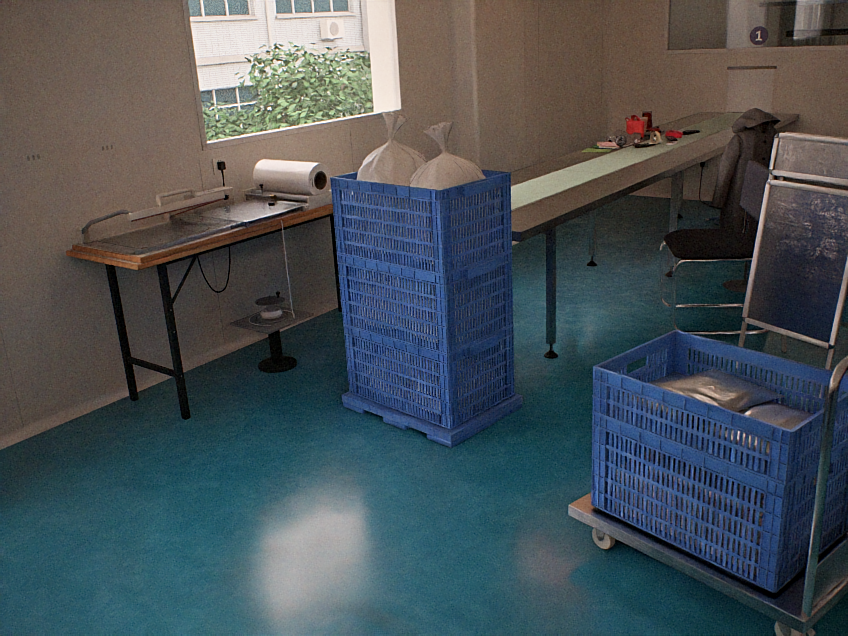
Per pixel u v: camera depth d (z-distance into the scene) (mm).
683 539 2423
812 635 2202
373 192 3339
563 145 7282
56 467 3437
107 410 3940
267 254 4723
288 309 4390
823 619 2354
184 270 4285
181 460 3437
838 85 6660
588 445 3376
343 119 5031
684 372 2779
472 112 5834
